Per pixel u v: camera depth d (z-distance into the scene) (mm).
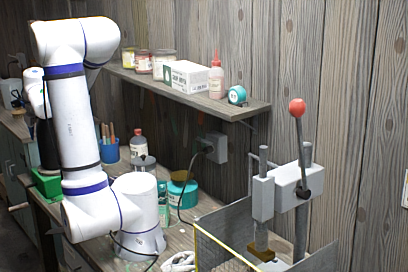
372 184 1455
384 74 1330
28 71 2068
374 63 1347
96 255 1753
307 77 1560
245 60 1784
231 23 1797
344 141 1501
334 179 1574
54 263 2556
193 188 2042
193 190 2033
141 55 2148
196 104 1763
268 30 1651
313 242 1728
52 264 2550
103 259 1728
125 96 2671
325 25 1452
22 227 3332
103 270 1671
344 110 1472
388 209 1430
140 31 2360
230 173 2039
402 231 1409
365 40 1353
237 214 1505
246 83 1812
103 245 1812
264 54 1696
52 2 3211
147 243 1709
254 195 1290
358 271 1587
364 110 1413
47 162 2149
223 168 2072
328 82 1496
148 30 2296
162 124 2410
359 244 1555
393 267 1467
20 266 3072
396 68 1296
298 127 1194
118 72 2229
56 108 1523
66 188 1566
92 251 1777
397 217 1411
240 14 1745
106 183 1616
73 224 1546
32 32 1484
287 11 1560
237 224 1519
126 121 2739
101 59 1635
